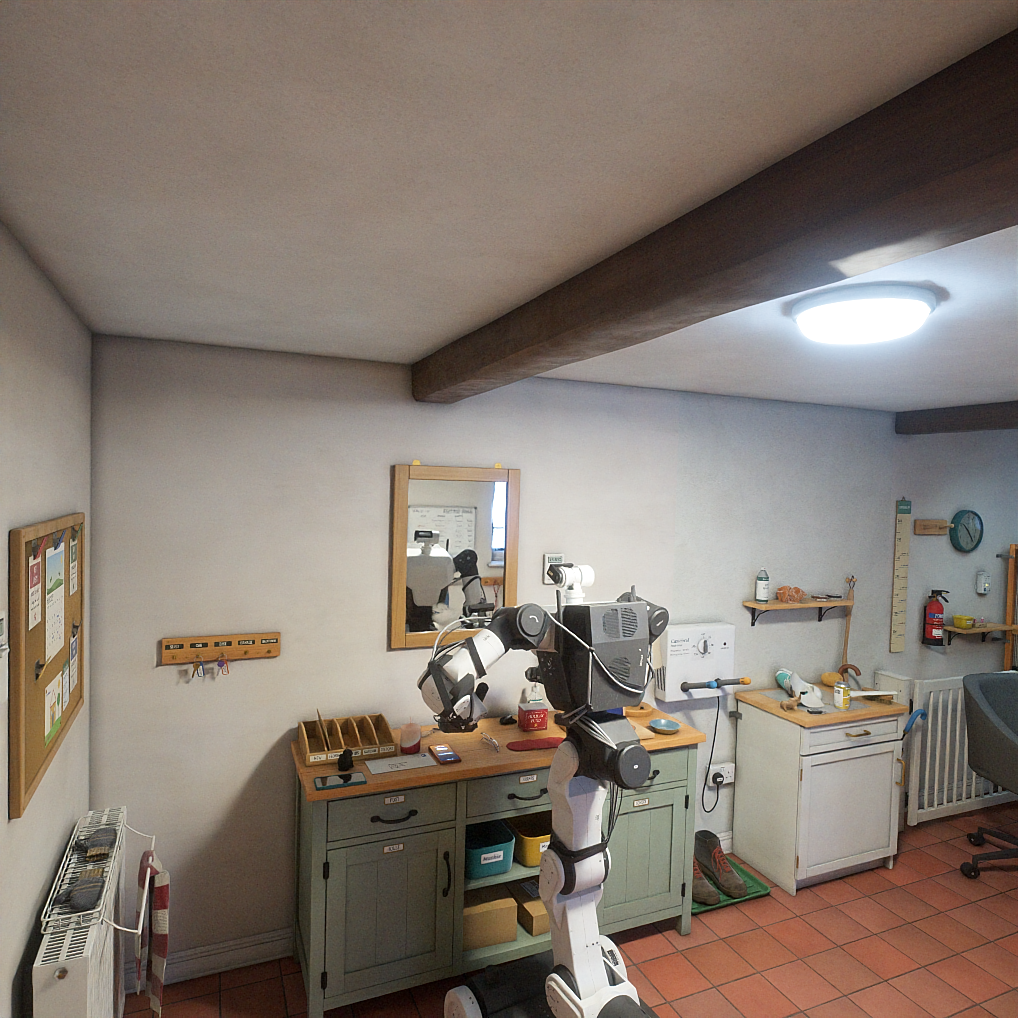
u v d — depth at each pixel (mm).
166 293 1705
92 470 2231
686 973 2497
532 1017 2048
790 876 3008
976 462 3965
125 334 2211
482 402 2752
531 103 817
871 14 650
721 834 3330
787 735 3032
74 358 1932
